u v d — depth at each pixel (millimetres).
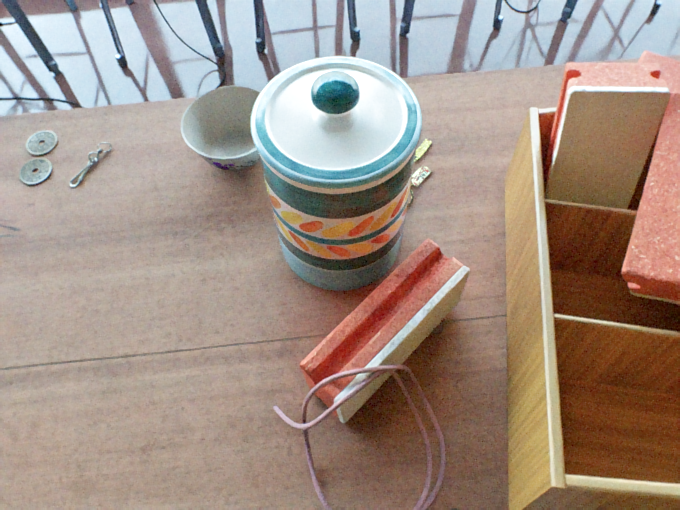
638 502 289
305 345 477
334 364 406
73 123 610
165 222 542
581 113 411
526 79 631
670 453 386
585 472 378
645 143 419
